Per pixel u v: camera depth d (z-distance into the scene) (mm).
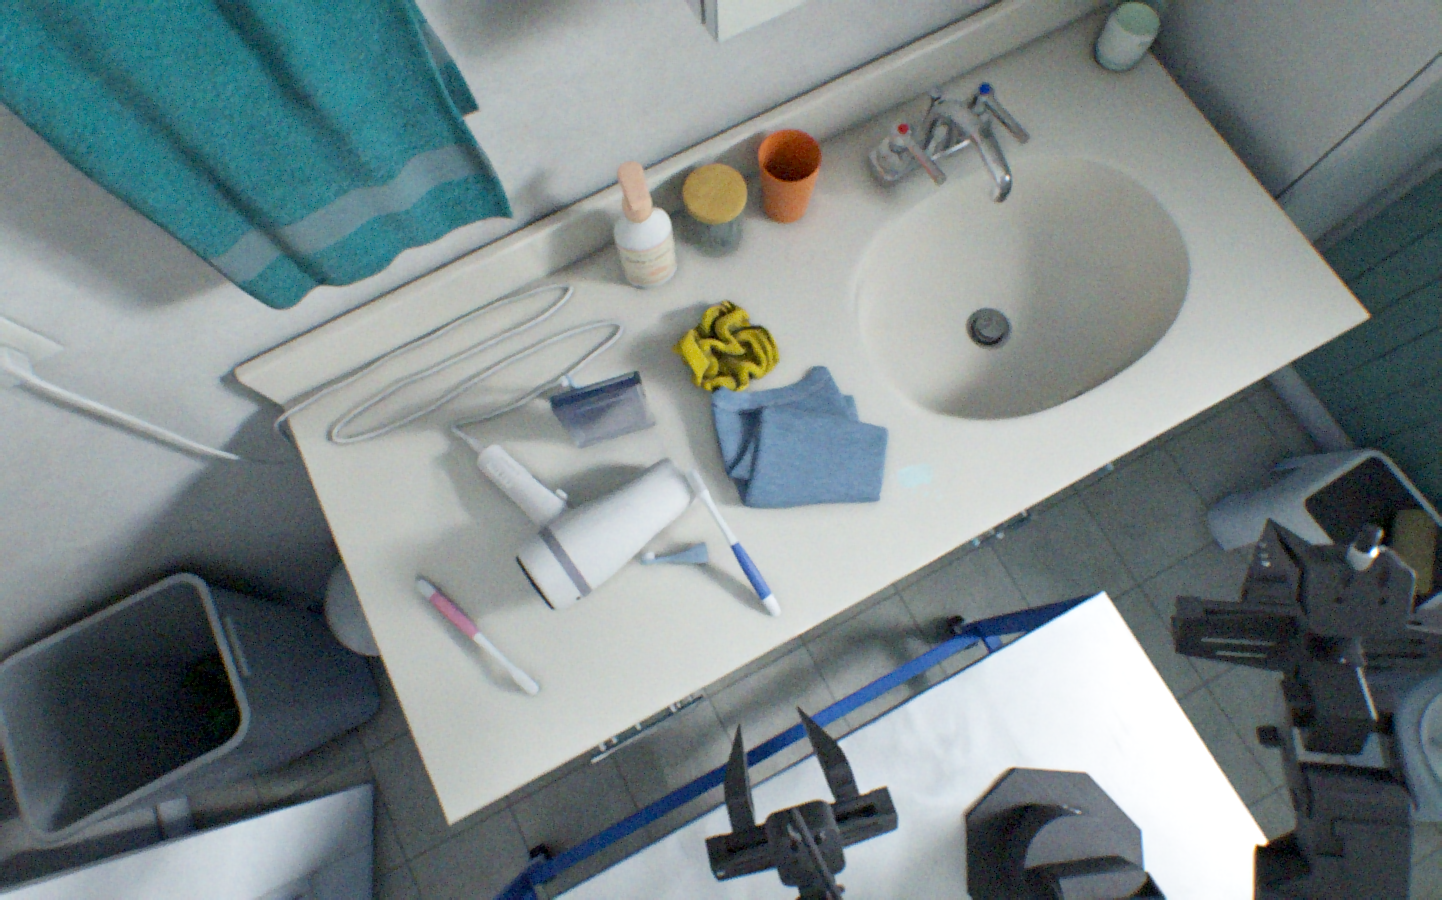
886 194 1027
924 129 1003
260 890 1230
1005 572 1724
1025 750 978
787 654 1694
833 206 1025
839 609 894
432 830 1624
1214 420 1797
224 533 1243
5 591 1080
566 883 1591
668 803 1435
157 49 460
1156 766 968
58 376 781
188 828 1618
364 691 1626
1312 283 976
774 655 1694
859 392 958
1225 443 1783
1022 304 1136
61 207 625
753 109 950
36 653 1211
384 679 1707
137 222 671
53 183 605
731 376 953
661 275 977
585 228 959
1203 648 556
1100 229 1108
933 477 927
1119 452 929
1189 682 1652
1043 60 1073
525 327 988
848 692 1670
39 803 1168
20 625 1183
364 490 945
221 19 469
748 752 1454
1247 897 928
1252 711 1634
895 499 922
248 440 1046
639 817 1430
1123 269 1102
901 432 943
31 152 576
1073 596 1705
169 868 1044
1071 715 987
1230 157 1025
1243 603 548
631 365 976
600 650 888
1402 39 845
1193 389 945
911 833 958
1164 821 952
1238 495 1714
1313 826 456
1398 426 1568
